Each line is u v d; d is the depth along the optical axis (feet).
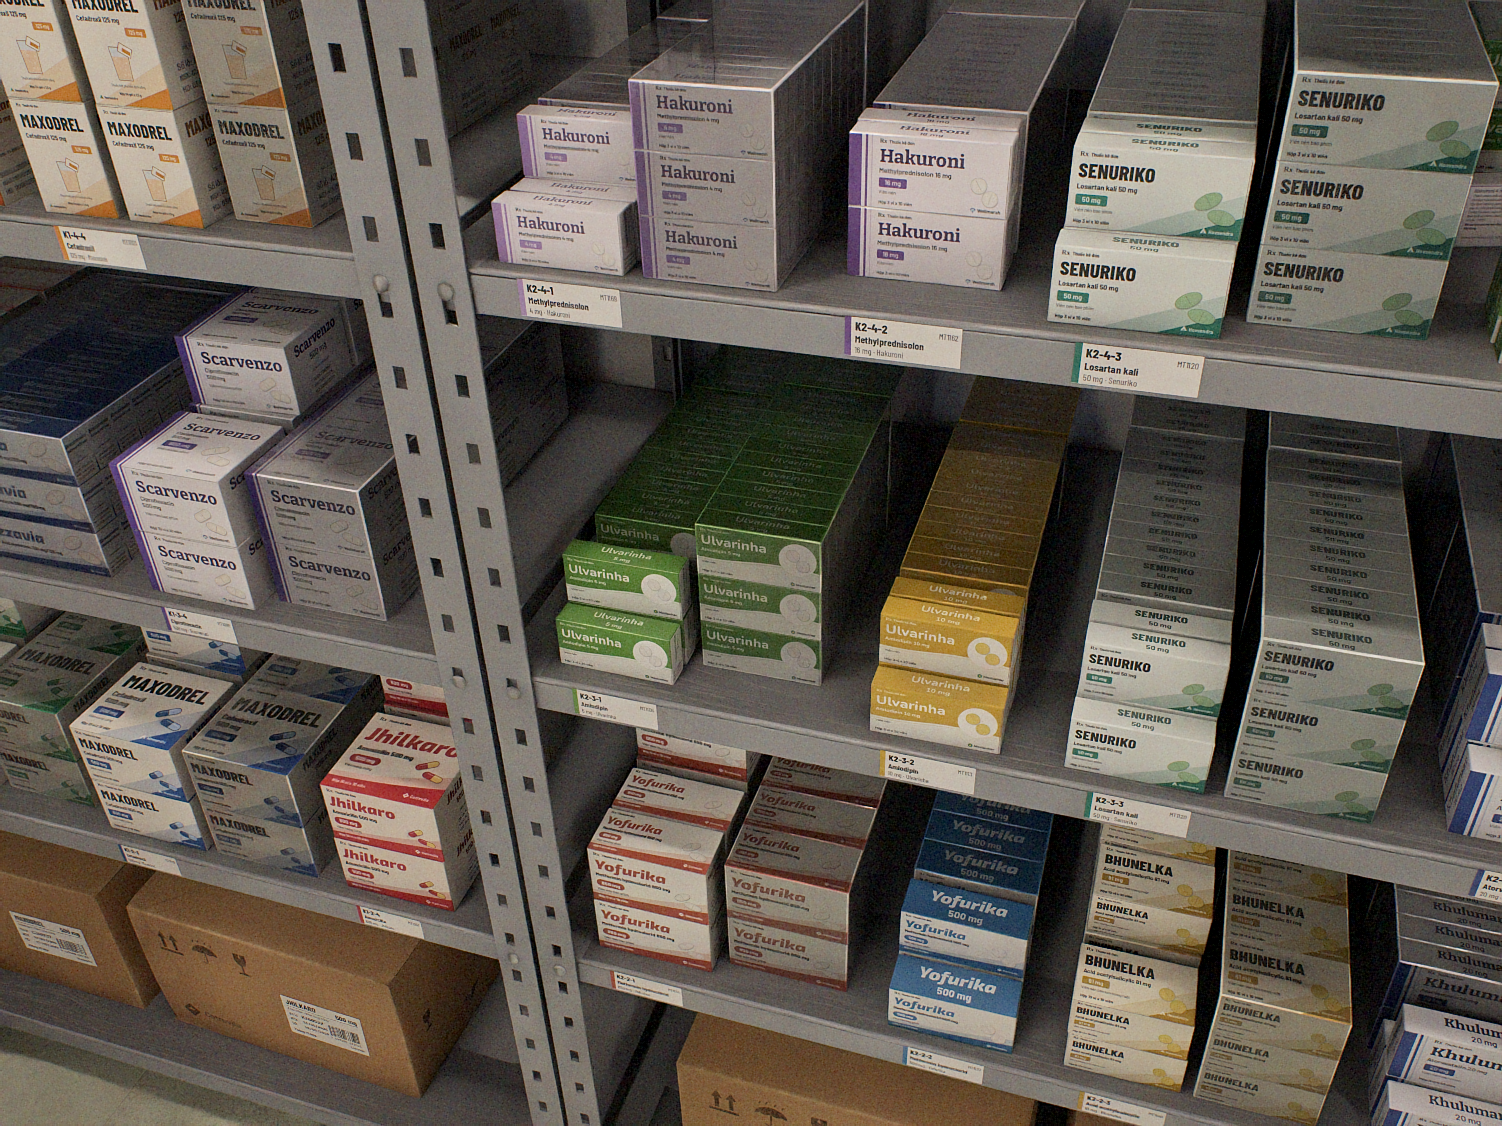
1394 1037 3.335
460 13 3.303
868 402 3.524
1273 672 2.708
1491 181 2.596
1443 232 2.229
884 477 3.622
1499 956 3.411
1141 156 2.310
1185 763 2.899
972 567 3.156
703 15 3.270
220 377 3.583
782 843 3.708
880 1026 3.705
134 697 4.235
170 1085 5.480
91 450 3.543
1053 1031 3.678
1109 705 2.954
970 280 2.553
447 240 2.661
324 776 4.128
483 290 2.717
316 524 3.378
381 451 3.422
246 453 3.432
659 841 3.726
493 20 3.455
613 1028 5.183
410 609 3.540
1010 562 3.169
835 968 3.750
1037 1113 4.851
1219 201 2.313
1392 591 2.782
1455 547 3.163
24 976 5.450
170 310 4.047
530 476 4.061
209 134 2.870
